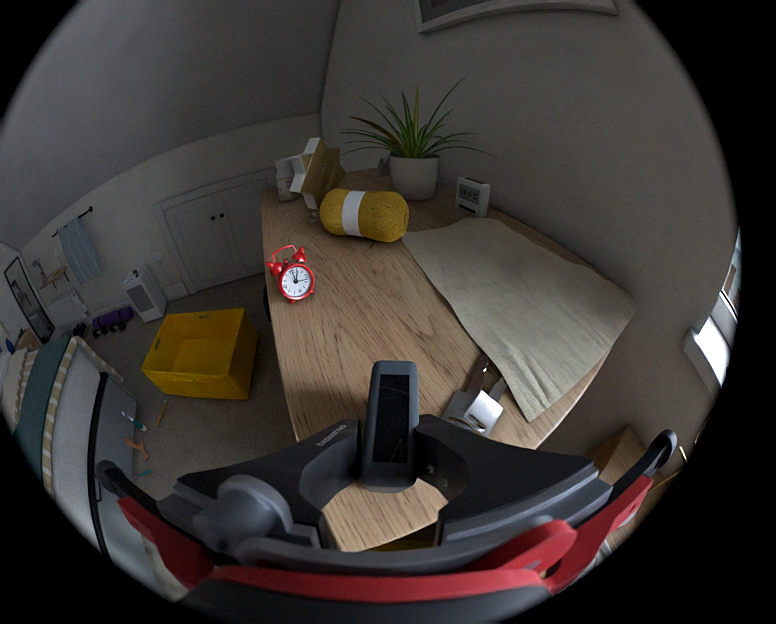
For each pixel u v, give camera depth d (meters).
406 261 0.305
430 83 0.501
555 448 0.331
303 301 0.256
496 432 0.121
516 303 0.222
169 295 1.720
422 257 0.308
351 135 1.115
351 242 0.356
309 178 0.438
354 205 0.325
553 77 0.214
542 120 0.280
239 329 1.172
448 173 0.578
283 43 0.865
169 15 0.379
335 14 0.761
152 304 1.470
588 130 0.204
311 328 0.223
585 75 0.156
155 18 0.342
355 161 1.167
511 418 0.127
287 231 0.407
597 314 0.181
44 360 0.335
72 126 0.469
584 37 0.108
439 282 0.263
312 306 0.248
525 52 0.231
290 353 0.199
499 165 0.416
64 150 0.532
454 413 0.139
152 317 1.511
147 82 0.660
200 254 1.713
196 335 1.359
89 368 0.577
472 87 0.390
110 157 0.913
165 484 0.538
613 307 0.181
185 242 1.613
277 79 1.104
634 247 0.182
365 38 0.666
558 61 0.185
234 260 1.854
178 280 1.716
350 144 1.163
